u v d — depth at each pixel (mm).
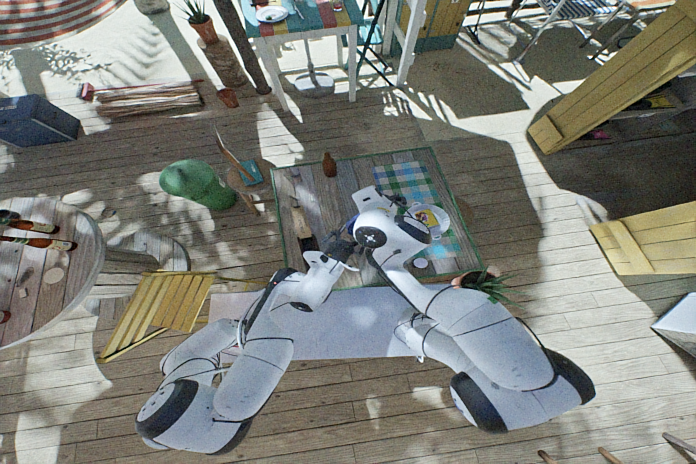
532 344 325
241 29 1724
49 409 1475
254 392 414
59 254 1060
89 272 1027
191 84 2194
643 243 1424
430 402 1418
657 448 1310
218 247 1791
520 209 1807
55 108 2071
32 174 2076
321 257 586
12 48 1427
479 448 1338
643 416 1359
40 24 1486
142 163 2074
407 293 476
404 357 1502
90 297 1363
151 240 1782
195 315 1207
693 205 1193
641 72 1259
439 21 2116
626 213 1766
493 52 2375
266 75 2380
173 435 376
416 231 471
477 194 1861
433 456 1332
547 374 303
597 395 1400
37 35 1449
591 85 1487
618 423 1352
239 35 1744
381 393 1442
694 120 1841
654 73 1214
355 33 1604
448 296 395
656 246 1368
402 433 1373
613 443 1324
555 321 1540
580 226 1746
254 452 1367
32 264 1048
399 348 991
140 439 1407
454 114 2137
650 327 1509
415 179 1099
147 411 380
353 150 2041
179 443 382
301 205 1013
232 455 1366
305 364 1508
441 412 1399
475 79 2265
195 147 2116
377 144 2053
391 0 1949
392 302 1053
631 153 1935
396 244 470
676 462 1288
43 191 2013
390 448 1351
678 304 1521
